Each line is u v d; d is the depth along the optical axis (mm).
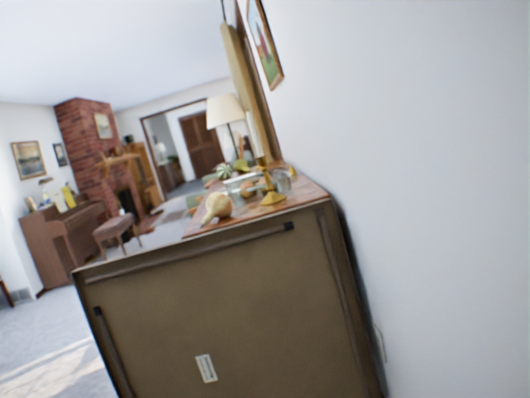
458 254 479
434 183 500
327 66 865
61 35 3040
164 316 1198
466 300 482
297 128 1667
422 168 526
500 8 261
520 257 335
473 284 452
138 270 1169
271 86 2027
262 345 1206
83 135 5812
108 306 1194
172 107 8950
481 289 433
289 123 1890
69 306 3504
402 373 950
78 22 2909
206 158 12333
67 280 4197
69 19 2773
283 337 1206
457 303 515
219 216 1299
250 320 1203
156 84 7132
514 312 364
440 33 365
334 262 1175
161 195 9292
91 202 5430
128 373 1203
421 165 526
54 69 3924
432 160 486
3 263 3910
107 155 6529
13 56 3034
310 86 1126
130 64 4982
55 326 3056
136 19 3359
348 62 706
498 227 366
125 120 8948
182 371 1205
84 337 2702
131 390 1187
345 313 1184
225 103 3483
